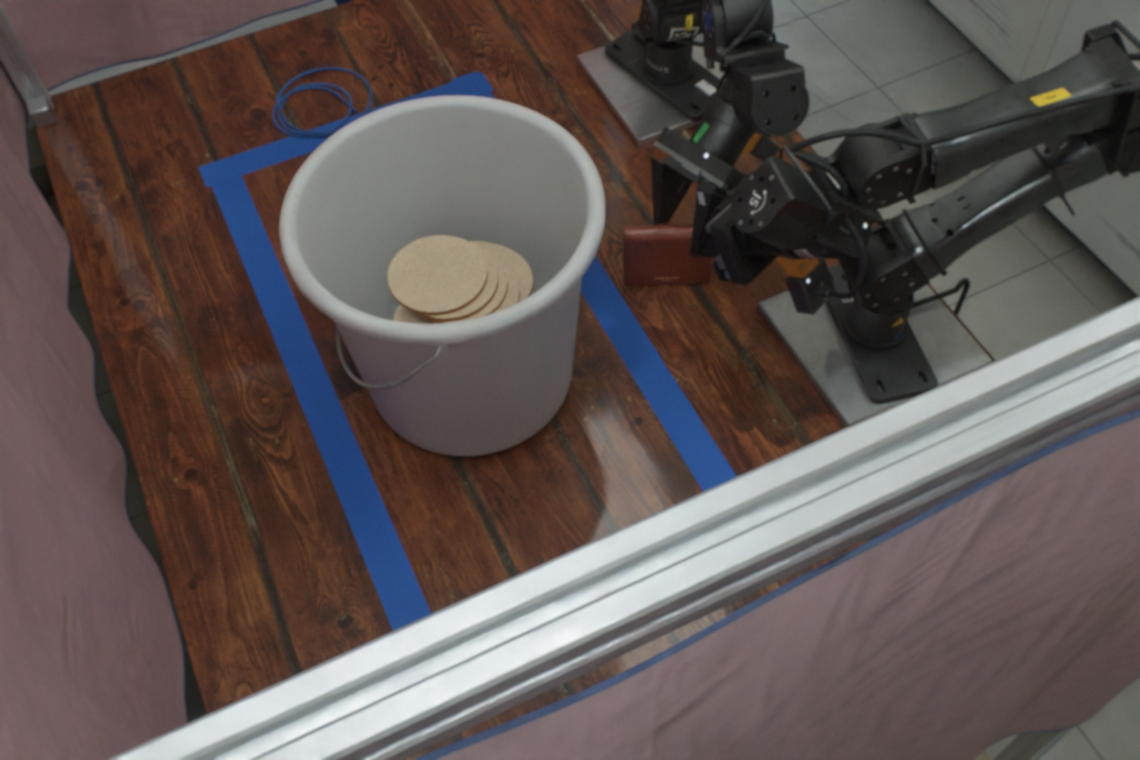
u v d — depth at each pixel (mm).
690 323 1281
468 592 1103
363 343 1021
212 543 1143
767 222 995
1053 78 1001
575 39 1569
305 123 1490
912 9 2772
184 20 1553
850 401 1198
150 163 1457
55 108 1523
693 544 371
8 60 1443
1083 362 407
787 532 365
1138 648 845
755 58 1135
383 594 1105
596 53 1530
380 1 1631
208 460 1199
